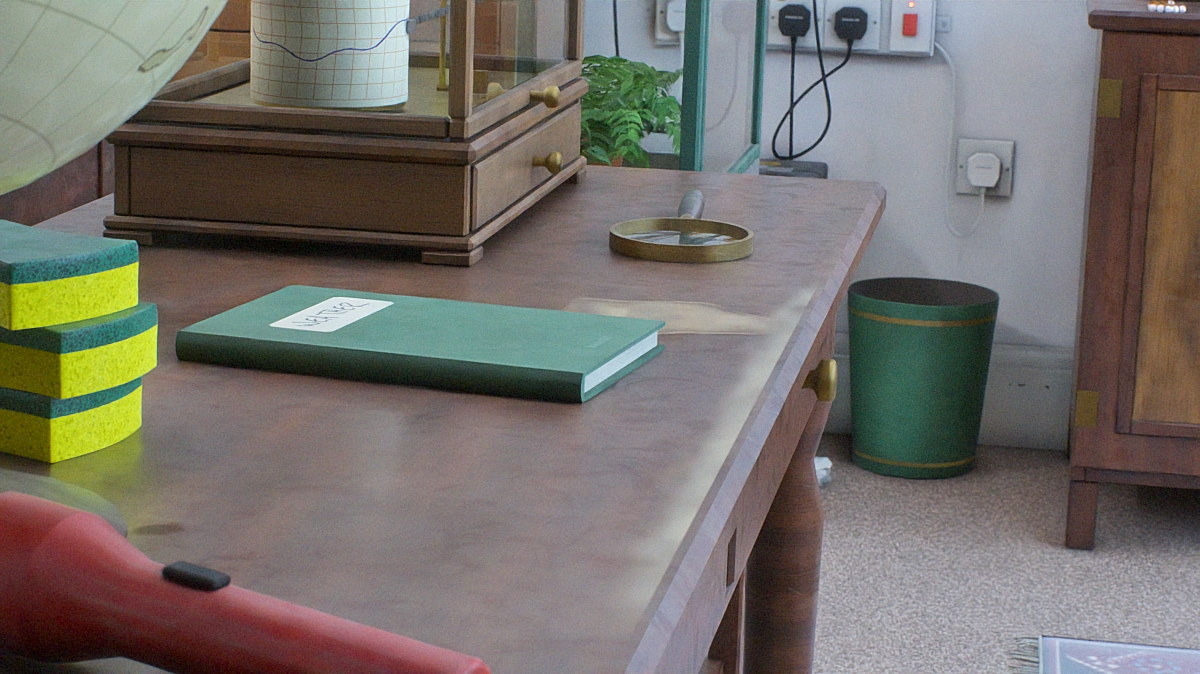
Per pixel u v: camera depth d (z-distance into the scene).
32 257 1.029
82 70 0.792
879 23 4.049
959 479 3.947
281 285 1.413
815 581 1.857
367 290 1.408
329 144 1.483
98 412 1.057
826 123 4.054
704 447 1.098
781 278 1.481
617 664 0.825
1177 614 3.329
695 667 1.170
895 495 3.846
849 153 4.130
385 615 0.865
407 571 0.914
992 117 4.079
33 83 0.782
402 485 1.024
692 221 1.597
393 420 1.127
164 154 1.507
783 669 1.857
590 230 1.618
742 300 1.414
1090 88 4.044
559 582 0.907
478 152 1.479
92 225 1.577
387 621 0.859
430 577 0.908
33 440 1.043
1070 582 3.449
